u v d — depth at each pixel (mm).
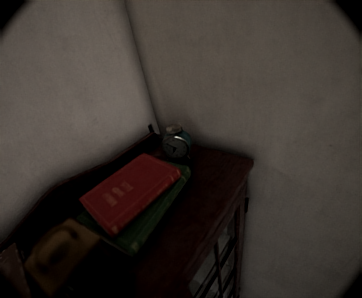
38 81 398
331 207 470
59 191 459
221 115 531
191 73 513
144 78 635
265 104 437
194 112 586
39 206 426
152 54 557
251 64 405
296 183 502
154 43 529
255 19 348
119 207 379
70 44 430
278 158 496
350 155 374
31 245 404
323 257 583
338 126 361
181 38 470
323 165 427
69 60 439
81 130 511
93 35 467
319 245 567
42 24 368
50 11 371
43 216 438
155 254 349
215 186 460
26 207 437
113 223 349
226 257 619
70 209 483
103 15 471
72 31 424
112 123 582
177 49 496
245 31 373
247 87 441
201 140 637
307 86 360
